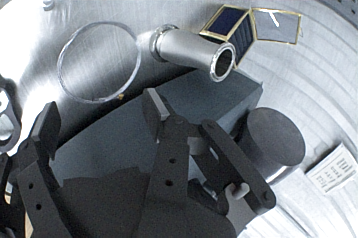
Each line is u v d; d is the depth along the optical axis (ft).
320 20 0.328
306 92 0.837
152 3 0.386
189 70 0.839
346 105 0.542
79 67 0.404
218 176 0.240
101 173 0.431
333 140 0.798
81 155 0.469
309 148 1.101
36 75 0.288
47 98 0.375
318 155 1.029
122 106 0.611
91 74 0.460
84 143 0.500
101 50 0.420
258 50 1.006
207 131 0.245
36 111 0.362
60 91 0.403
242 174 0.195
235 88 0.691
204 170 0.274
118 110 0.597
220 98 0.635
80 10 0.246
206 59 0.434
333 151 0.794
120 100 0.650
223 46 0.383
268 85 1.179
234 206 0.184
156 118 0.269
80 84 0.452
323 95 0.702
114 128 0.538
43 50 0.254
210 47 0.415
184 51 0.471
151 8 0.404
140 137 0.510
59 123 0.272
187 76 0.748
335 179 0.836
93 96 0.531
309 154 1.124
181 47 0.468
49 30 0.221
